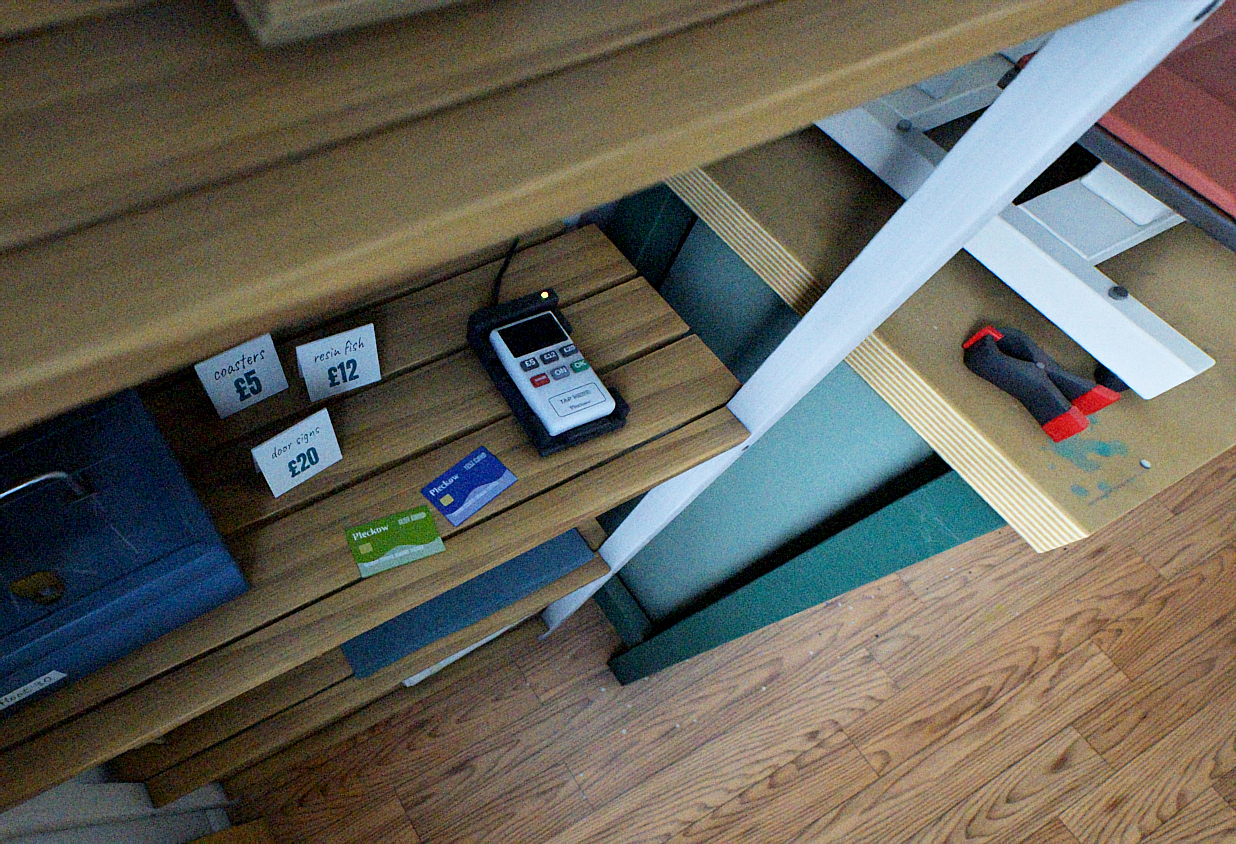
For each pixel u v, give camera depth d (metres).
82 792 0.601
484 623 0.846
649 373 0.560
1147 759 1.247
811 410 0.656
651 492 0.712
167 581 0.389
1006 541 1.427
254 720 0.792
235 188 0.151
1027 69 0.291
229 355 0.493
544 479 0.516
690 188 0.566
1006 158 0.312
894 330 0.479
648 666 1.133
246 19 0.175
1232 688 1.306
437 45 0.174
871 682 1.296
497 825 1.178
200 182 0.153
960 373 0.464
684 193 0.574
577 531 0.897
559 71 0.174
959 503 0.505
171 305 0.136
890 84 0.189
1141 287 0.501
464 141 0.159
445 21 0.178
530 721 1.253
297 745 1.130
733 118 0.168
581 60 0.175
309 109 0.162
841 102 0.185
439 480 0.513
